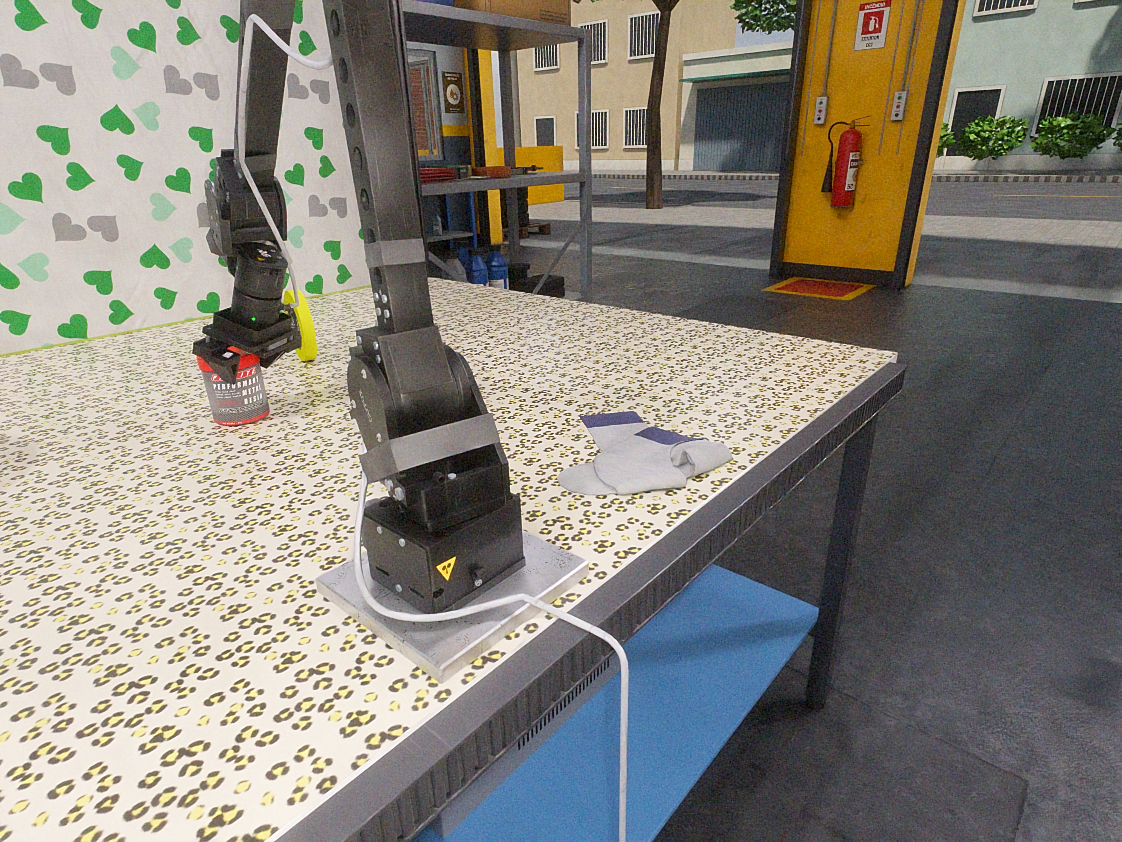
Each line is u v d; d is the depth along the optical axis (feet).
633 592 1.819
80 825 1.225
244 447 2.756
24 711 1.479
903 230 16.755
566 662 1.631
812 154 17.904
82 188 4.191
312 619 1.735
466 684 1.512
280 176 5.083
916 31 15.593
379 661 1.587
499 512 1.710
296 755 1.349
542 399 3.186
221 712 1.457
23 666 1.609
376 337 1.558
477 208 26.827
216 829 1.208
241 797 1.266
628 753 3.507
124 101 4.245
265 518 2.219
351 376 1.683
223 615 1.761
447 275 7.265
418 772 1.315
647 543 2.021
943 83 15.600
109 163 4.263
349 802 1.260
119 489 2.439
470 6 6.778
